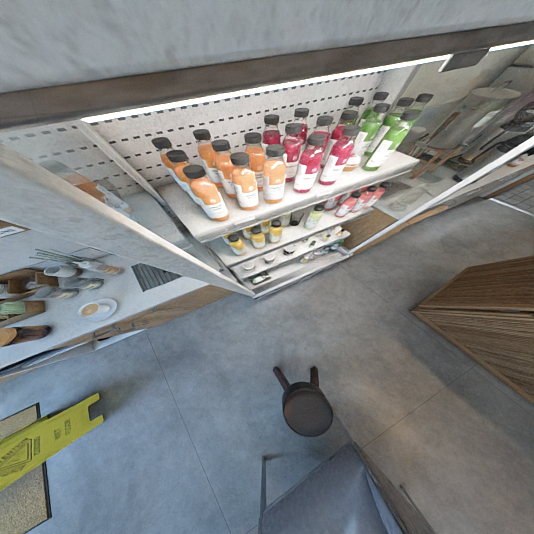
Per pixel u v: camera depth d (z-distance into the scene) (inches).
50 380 49.96
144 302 27.33
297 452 40.71
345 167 19.69
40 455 34.07
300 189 17.50
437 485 37.42
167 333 56.06
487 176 42.49
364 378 48.07
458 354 50.53
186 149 17.22
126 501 37.46
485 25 3.00
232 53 2.00
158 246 5.05
